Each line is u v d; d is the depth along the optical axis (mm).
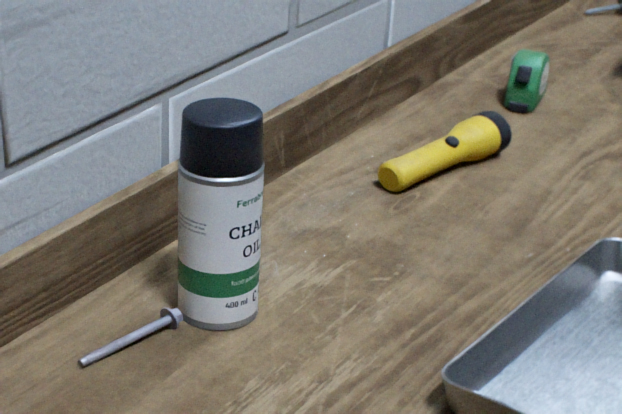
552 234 1176
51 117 975
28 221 1001
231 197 953
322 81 1316
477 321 1041
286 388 957
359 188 1255
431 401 943
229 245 978
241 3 1134
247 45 1169
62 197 1025
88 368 978
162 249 1143
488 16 1574
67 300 1052
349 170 1291
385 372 976
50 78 957
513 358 986
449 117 1417
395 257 1134
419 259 1131
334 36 1302
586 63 1584
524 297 1075
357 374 974
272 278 1100
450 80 1519
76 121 1003
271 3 1176
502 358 980
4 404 936
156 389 955
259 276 1103
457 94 1479
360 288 1086
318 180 1270
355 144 1348
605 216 1210
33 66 936
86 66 987
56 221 1031
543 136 1376
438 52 1486
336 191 1249
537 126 1400
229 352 999
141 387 957
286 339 1016
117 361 987
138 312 1050
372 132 1377
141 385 959
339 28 1305
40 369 976
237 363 986
